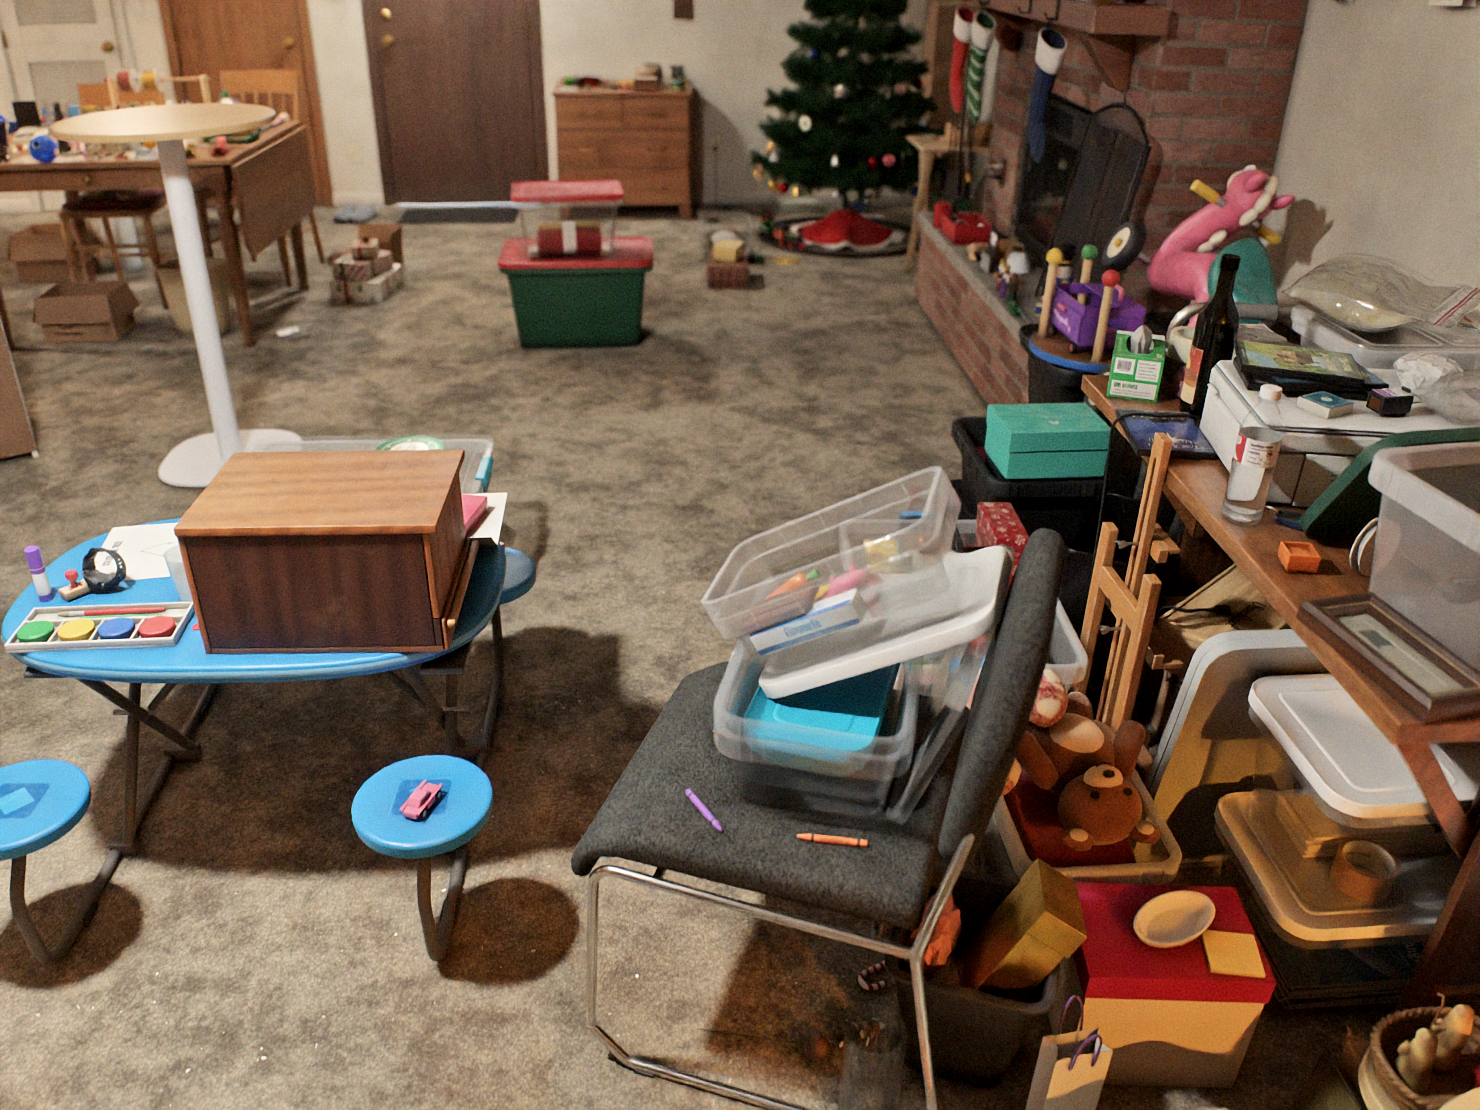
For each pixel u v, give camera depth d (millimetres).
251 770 2310
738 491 3484
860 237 6202
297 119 5409
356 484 1805
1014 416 2654
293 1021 1777
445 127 6771
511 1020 1791
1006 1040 1594
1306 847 1769
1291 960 1833
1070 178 3791
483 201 6993
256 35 6463
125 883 2026
